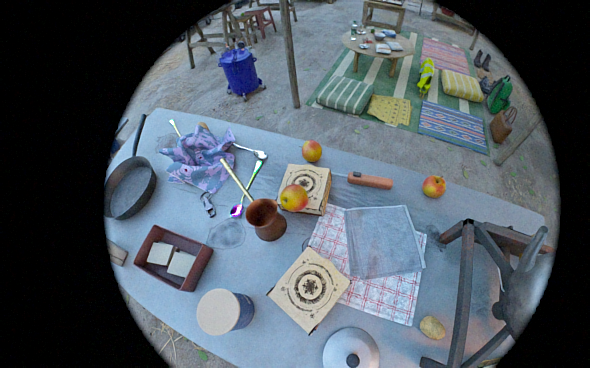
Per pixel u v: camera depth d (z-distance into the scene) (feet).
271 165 1.900
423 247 1.540
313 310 1.170
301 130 5.622
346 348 1.182
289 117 5.867
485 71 8.025
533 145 5.799
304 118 5.860
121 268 1.381
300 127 5.675
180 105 6.192
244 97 6.098
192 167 1.636
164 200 1.698
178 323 1.243
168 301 1.307
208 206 1.644
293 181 1.602
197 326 1.247
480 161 5.287
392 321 1.308
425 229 1.630
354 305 1.342
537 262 0.856
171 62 7.985
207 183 1.759
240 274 1.429
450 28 10.818
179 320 1.254
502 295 1.230
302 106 6.124
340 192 1.777
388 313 1.321
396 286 1.405
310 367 1.170
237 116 5.876
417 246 1.516
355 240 1.530
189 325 1.245
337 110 6.056
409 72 7.347
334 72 7.124
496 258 1.128
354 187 1.805
